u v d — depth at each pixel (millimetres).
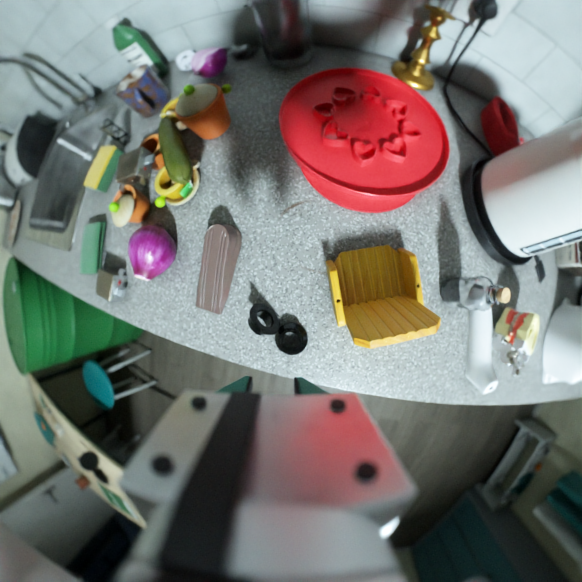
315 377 264
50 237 319
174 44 217
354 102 240
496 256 217
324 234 256
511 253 199
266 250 264
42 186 359
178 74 270
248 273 268
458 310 241
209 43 236
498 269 230
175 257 278
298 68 247
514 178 136
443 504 1108
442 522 1035
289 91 236
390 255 241
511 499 606
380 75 224
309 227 258
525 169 115
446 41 128
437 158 231
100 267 290
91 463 496
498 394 234
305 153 251
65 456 623
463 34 95
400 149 237
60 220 494
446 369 245
